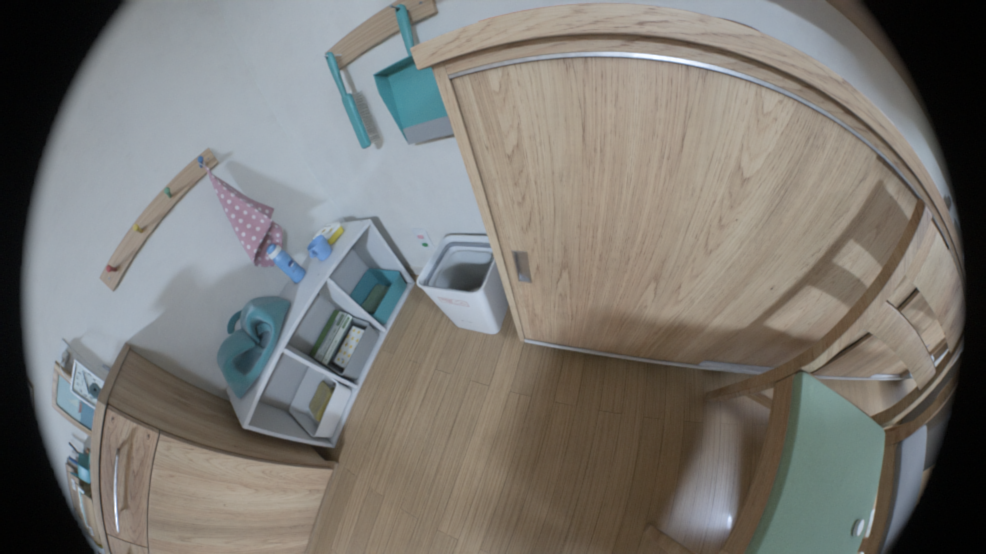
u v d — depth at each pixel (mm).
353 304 818
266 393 655
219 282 486
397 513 550
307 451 612
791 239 172
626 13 91
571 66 164
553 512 490
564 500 505
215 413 372
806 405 152
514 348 837
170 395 236
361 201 843
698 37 78
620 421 600
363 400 834
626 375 677
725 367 512
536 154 268
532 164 282
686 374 611
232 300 540
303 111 503
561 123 223
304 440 599
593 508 469
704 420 506
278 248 618
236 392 433
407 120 462
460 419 724
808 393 159
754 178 158
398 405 796
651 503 424
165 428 151
